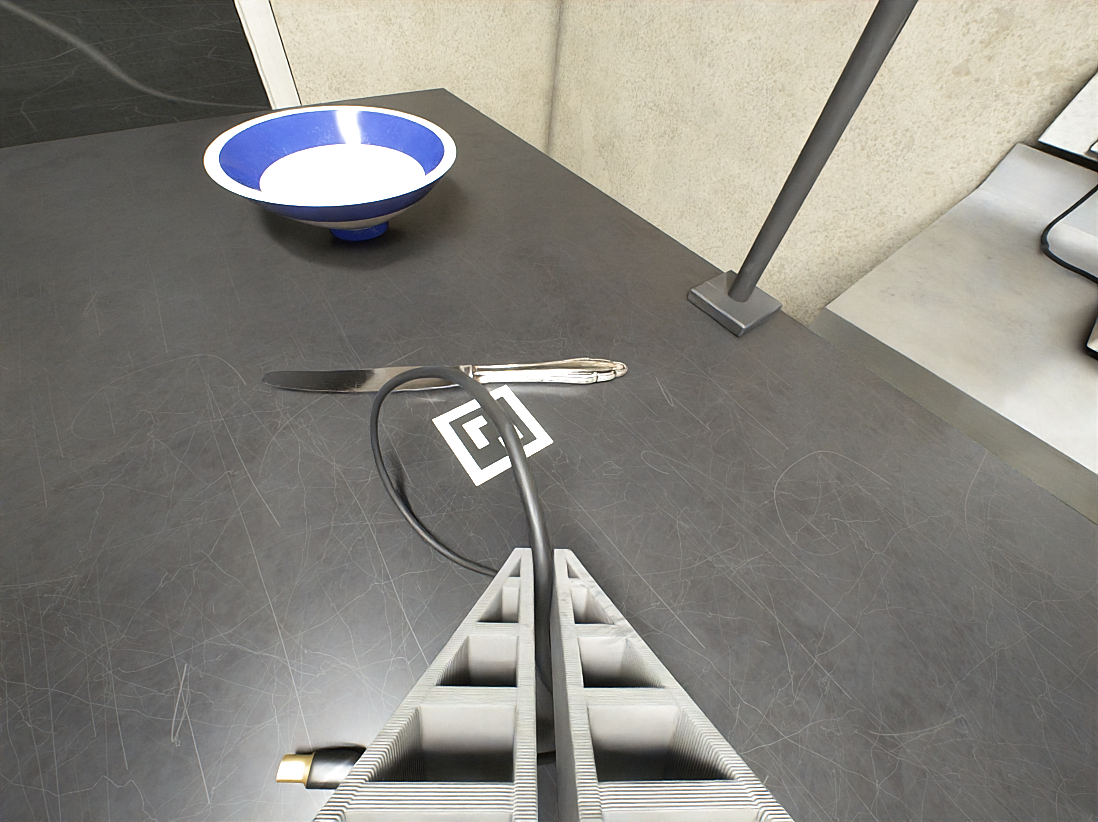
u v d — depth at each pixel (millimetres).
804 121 836
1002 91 624
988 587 237
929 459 291
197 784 159
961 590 235
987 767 185
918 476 281
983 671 209
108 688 173
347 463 248
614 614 76
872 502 265
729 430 290
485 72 1121
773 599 222
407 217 418
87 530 211
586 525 238
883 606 225
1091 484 332
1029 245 569
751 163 950
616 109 1149
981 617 226
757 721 188
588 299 364
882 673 205
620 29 1034
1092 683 210
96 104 733
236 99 850
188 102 808
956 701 200
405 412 274
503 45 1105
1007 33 595
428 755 60
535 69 1206
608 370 301
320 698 179
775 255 1005
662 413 294
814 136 265
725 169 1001
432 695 58
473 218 428
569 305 357
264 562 210
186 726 169
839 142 809
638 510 247
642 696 60
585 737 54
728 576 228
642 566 227
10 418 245
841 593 228
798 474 273
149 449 241
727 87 914
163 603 195
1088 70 556
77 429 245
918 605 227
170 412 258
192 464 238
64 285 317
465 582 214
